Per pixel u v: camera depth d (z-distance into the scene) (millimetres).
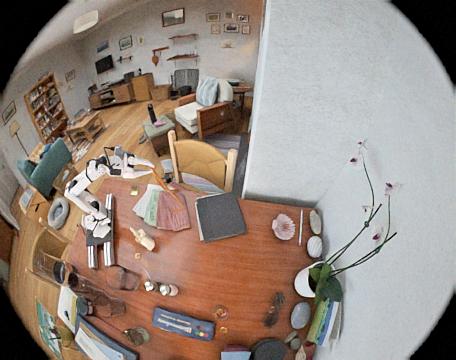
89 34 1310
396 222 206
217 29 1906
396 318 93
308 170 519
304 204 683
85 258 432
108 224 503
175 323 343
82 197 357
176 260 486
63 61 1257
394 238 201
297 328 332
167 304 392
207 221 565
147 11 1368
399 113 183
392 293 146
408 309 75
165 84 2943
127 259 466
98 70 2337
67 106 2229
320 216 611
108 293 373
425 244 103
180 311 383
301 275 403
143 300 387
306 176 544
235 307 402
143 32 1825
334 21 137
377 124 279
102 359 161
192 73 2762
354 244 351
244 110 2629
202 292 428
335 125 361
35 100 989
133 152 1916
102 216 435
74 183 315
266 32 215
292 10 151
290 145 454
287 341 314
